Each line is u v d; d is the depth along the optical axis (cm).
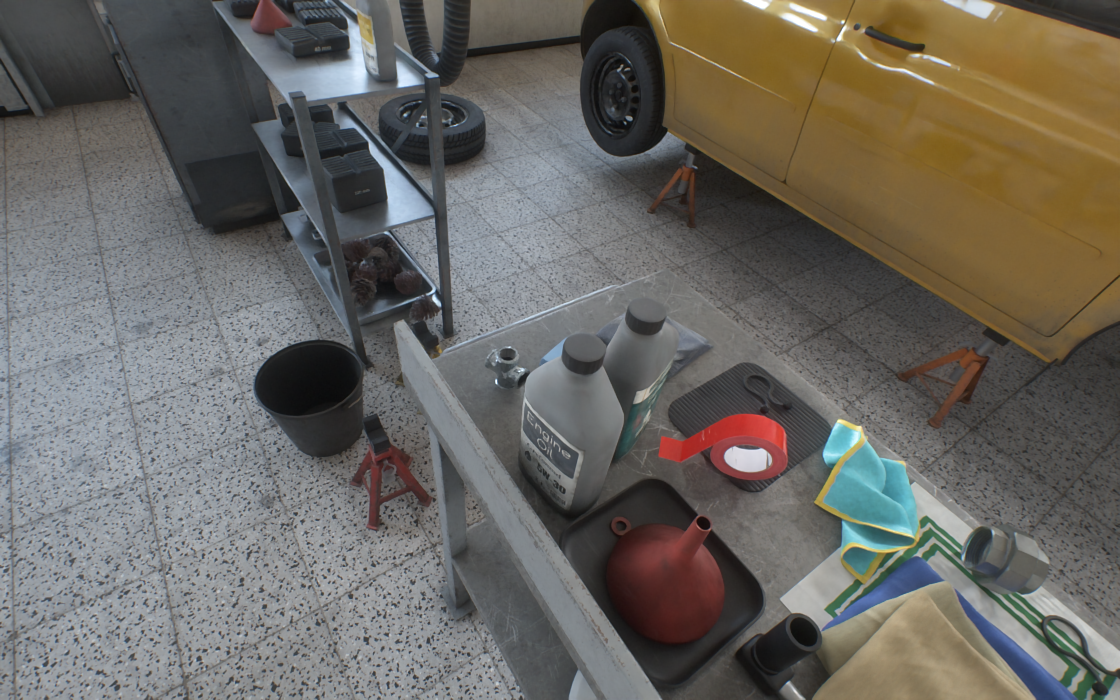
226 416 166.0
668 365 57.8
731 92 205.9
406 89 133.5
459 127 277.6
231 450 158.0
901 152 164.1
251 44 143.5
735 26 194.4
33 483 146.1
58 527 138.6
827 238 266.1
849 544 58.0
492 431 66.8
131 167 257.8
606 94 269.0
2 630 121.9
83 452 153.7
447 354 75.1
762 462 63.2
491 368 70.4
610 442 50.4
